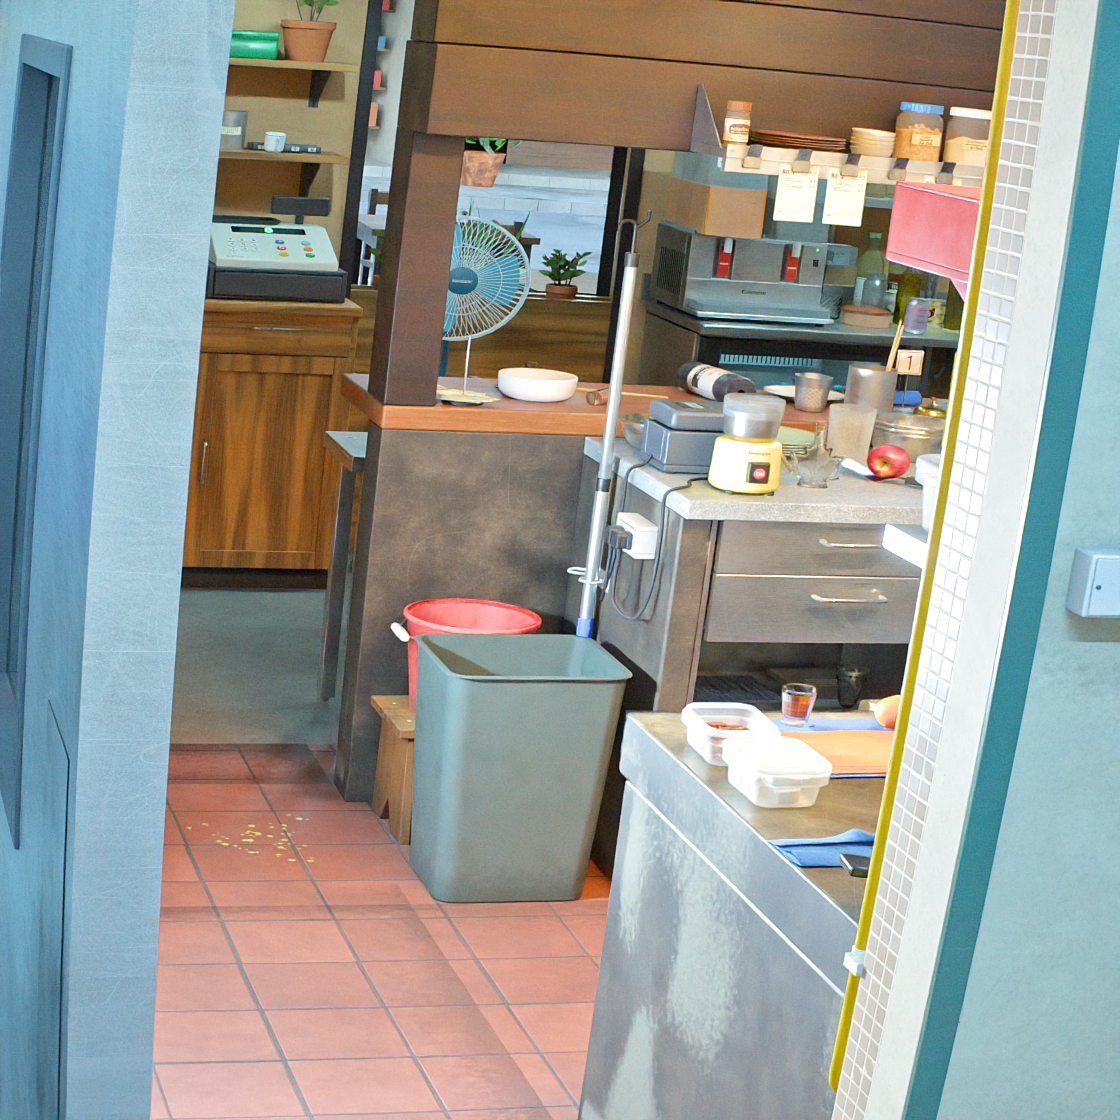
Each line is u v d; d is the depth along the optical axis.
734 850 2.936
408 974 4.105
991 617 2.255
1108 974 2.407
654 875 3.202
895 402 5.280
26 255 1.563
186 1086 3.588
